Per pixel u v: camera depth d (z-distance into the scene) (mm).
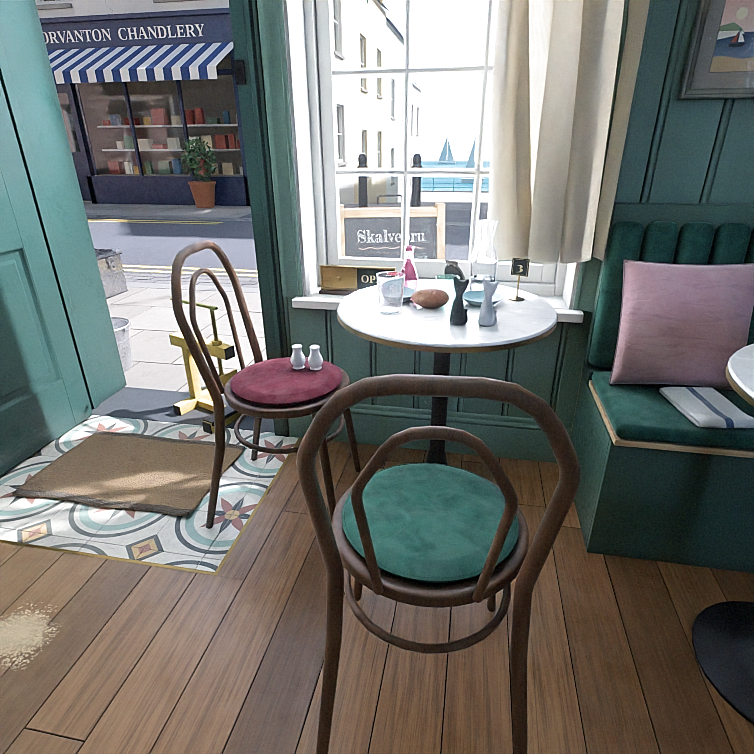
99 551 1584
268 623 1343
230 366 2895
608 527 1514
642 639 1293
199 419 2337
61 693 1175
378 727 1103
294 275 1890
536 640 1292
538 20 1387
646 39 1397
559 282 1887
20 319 1963
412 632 1316
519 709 939
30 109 1983
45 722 1116
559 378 1883
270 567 1520
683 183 1543
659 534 1491
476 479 1121
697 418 1349
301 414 1473
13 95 1895
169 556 1563
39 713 1134
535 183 1497
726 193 1533
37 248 2001
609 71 1376
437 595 862
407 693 1170
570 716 1121
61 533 1659
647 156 1531
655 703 1146
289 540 1622
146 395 2563
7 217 1867
